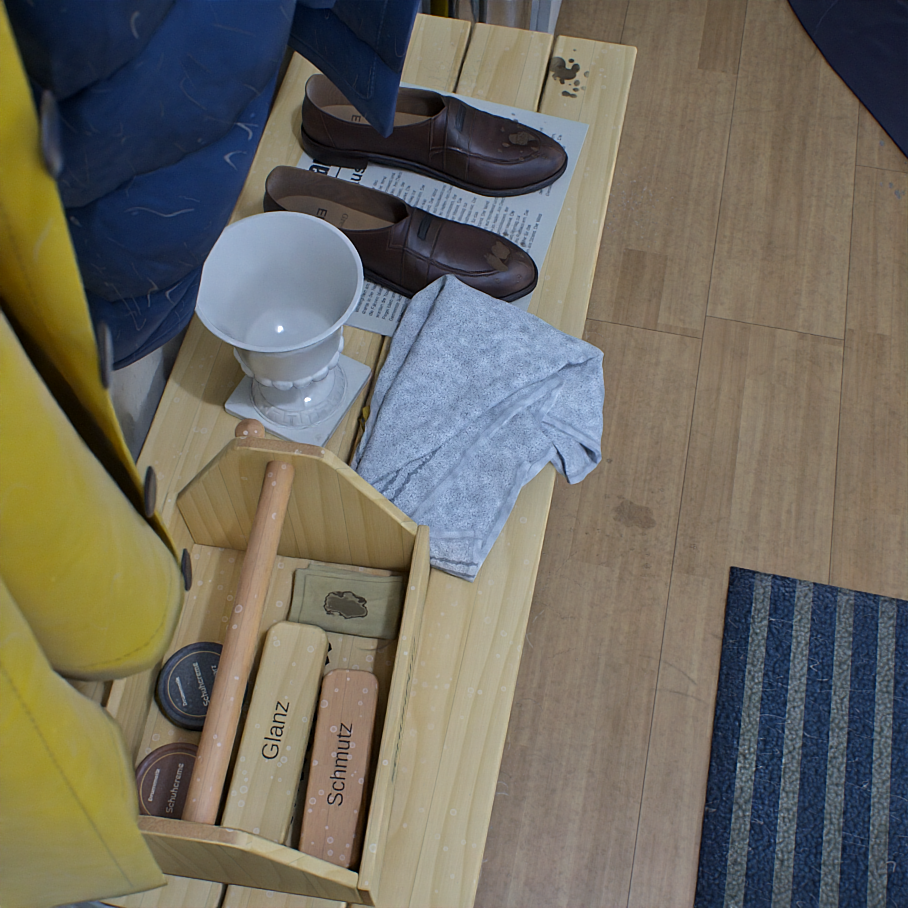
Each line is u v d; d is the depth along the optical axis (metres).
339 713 0.818
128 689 0.799
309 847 0.775
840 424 1.502
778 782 1.283
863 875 1.237
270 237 0.892
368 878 0.731
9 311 0.330
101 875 0.410
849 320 1.579
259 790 0.793
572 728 1.315
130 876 0.425
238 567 0.913
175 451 0.971
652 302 1.592
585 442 0.964
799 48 1.821
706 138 1.733
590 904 1.227
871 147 1.725
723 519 1.438
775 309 1.587
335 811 0.786
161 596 0.421
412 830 0.827
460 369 0.946
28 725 0.300
